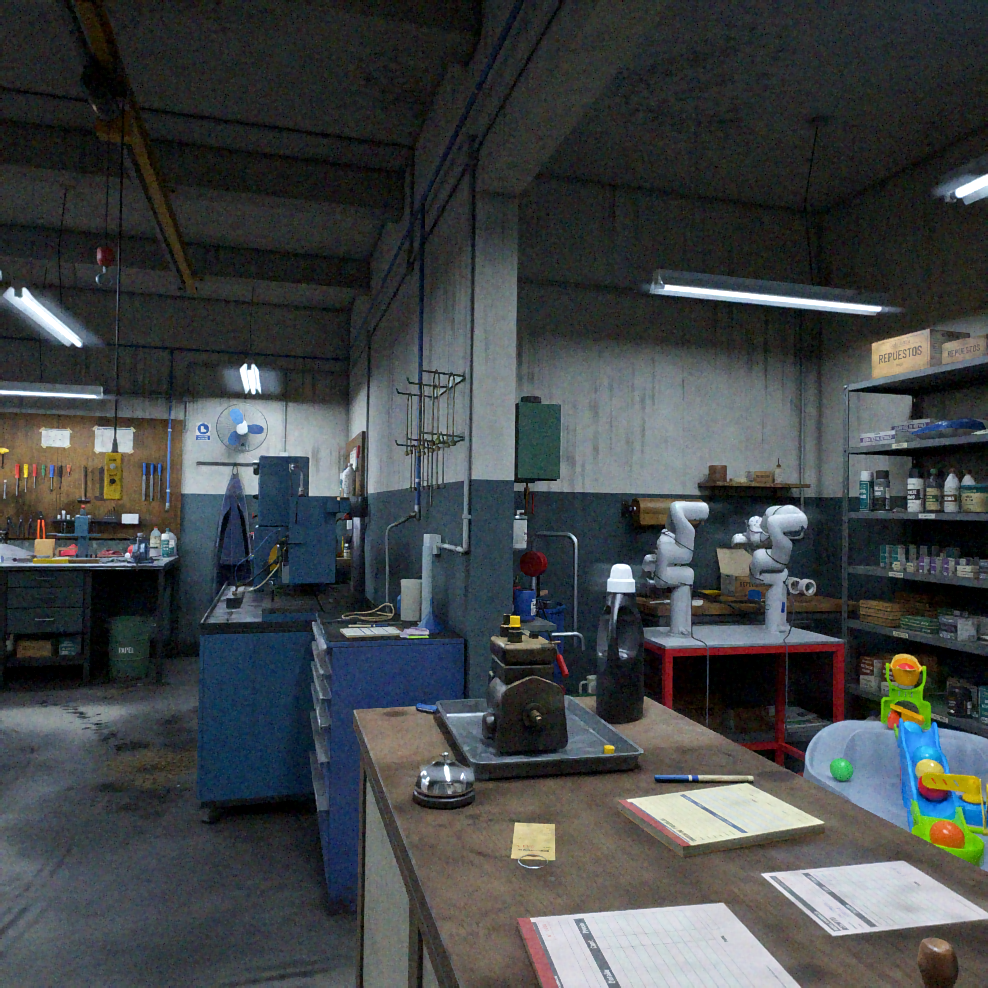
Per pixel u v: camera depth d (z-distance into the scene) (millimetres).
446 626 2929
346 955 2321
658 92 3415
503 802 1046
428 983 867
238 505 6891
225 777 3273
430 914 767
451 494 2981
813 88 3365
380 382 5086
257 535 4739
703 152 3979
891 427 3872
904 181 4130
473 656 2657
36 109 3641
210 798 3255
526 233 4238
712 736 1368
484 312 2687
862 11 2846
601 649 1485
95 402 6670
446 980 694
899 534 4116
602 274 4358
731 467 4565
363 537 3753
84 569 6261
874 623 3709
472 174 2710
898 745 2409
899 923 749
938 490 3385
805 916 761
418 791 1044
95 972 2219
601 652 1480
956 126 3676
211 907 2587
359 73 3300
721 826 947
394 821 996
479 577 2667
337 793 2563
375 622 3005
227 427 6962
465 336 2810
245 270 5563
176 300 6862
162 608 5861
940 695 3641
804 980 657
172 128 3806
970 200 2407
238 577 6957
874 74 3252
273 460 4772
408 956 955
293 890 2709
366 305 5984
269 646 3330
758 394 4624
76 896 2646
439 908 766
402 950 1036
